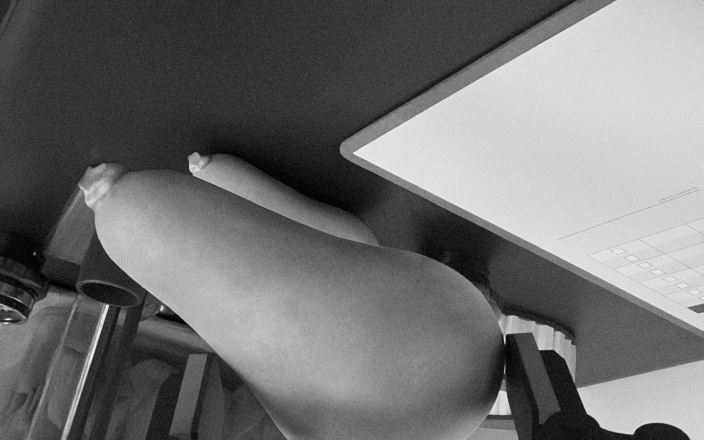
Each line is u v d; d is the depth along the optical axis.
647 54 0.360
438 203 0.495
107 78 0.443
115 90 0.452
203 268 0.229
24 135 0.508
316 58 0.402
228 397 0.779
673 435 0.202
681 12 0.336
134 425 0.749
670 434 0.202
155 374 0.757
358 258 0.239
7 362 0.901
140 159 0.511
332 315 0.227
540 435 0.207
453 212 0.502
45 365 0.888
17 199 0.585
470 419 0.236
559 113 0.404
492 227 0.510
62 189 0.561
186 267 0.229
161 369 0.760
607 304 0.584
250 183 0.476
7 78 0.458
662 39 0.350
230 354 0.238
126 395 0.742
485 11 0.358
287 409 0.235
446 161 0.454
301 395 0.230
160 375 0.757
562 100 0.395
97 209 0.236
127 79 0.441
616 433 0.213
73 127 0.491
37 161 0.533
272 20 0.384
